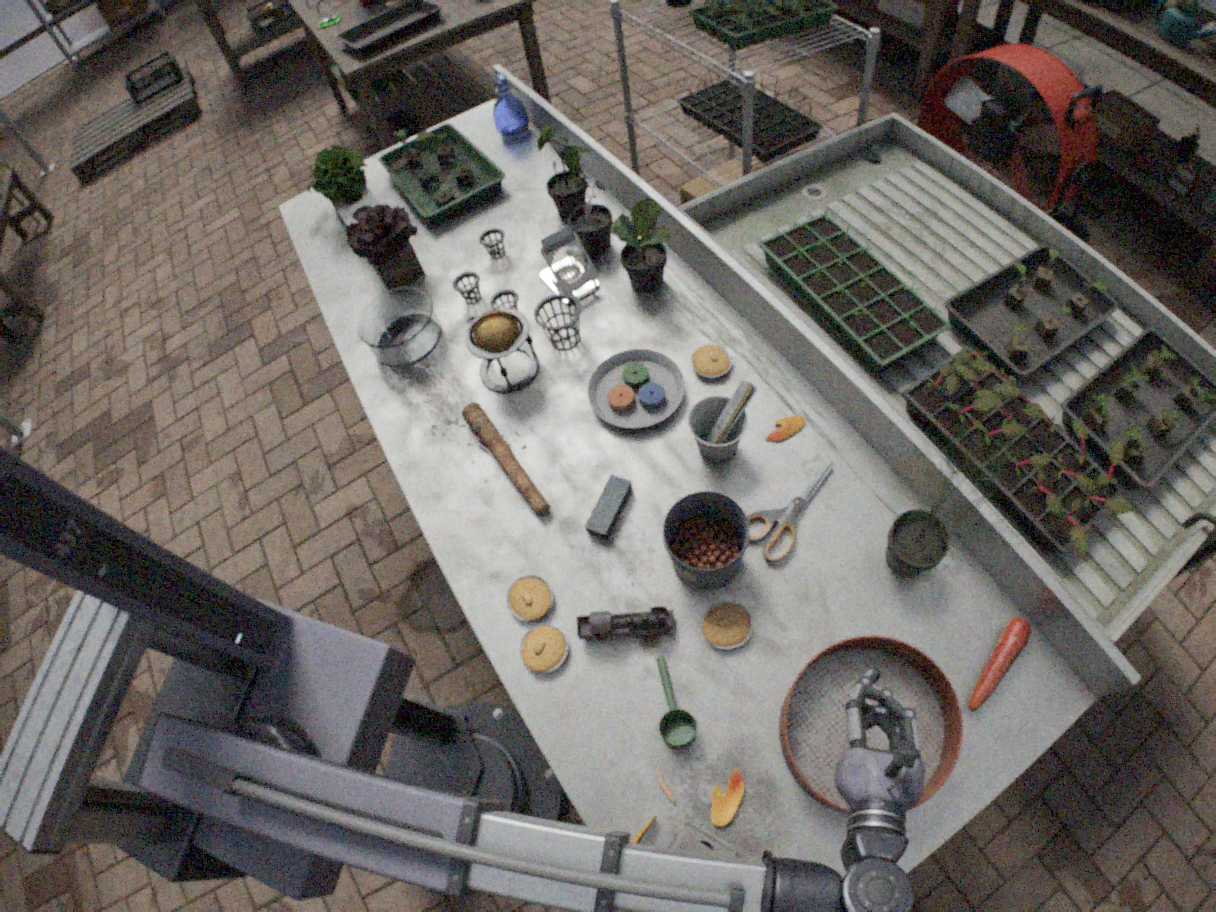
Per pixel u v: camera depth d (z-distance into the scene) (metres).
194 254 2.924
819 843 0.774
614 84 3.218
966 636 0.888
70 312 2.862
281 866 0.675
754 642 0.921
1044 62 1.821
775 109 1.754
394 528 2.031
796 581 0.959
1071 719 0.806
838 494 1.022
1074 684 0.830
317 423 2.276
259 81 3.882
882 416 0.982
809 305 1.393
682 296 1.257
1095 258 1.323
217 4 5.100
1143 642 1.599
